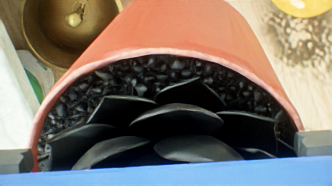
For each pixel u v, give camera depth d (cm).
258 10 57.4
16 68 44.7
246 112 17.9
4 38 44.5
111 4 54.0
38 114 19.9
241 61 19.0
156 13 22.1
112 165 18.4
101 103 17.4
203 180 12.6
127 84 19.6
